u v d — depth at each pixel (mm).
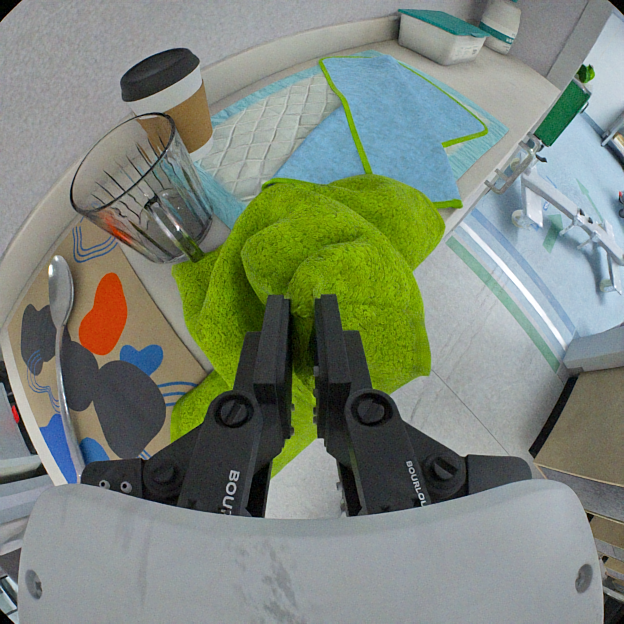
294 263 123
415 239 180
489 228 1217
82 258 196
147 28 113
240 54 202
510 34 265
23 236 159
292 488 951
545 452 840
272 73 254
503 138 237
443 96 246
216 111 238
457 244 1189
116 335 180
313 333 92
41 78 73
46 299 187
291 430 79
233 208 203
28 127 98
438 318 1107
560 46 219
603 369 791
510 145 235
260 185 208
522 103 269
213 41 175
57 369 160
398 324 115
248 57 211
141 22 102
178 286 173
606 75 885
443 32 215
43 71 69
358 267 105
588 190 1370
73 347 177
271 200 145
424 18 210
